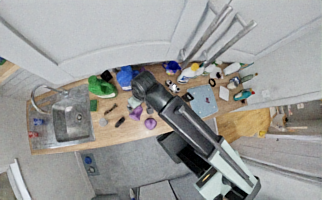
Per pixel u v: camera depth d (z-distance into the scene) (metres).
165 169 1.580
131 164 1.471
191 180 1.362
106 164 1.372
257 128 2.301
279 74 0.561
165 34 0.159
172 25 0.138
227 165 0.269
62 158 0.857
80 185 0.975
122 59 0.194
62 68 0.134
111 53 0.162
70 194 0.701
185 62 0.201
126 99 0.731
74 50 0.118
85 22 0.082
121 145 1.483
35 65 0.083
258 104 0.874
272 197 0.549
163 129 0.763
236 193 0.382
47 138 0.512
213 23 0.095
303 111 1.700
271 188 0.609
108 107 0.692
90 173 1.230
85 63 0.157
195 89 0.835
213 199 0.398
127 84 0.607
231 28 0.140
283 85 0.545
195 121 0.230
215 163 0.260
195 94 0.828
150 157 1.558
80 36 0.100
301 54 0.290
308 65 0.259
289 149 0.738
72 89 0.630
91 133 0.632
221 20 0.085
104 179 1.313
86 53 0.139
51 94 0.568
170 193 1.094
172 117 0.257
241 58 0.289
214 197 0.402
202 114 0.818
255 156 1.089
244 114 2.191
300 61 0.320
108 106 0.693
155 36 0.160
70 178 0.849
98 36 0.117
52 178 0.562
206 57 0.222
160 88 0.270
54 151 0.514
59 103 0.608
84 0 0.053
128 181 1.407
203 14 0.110
